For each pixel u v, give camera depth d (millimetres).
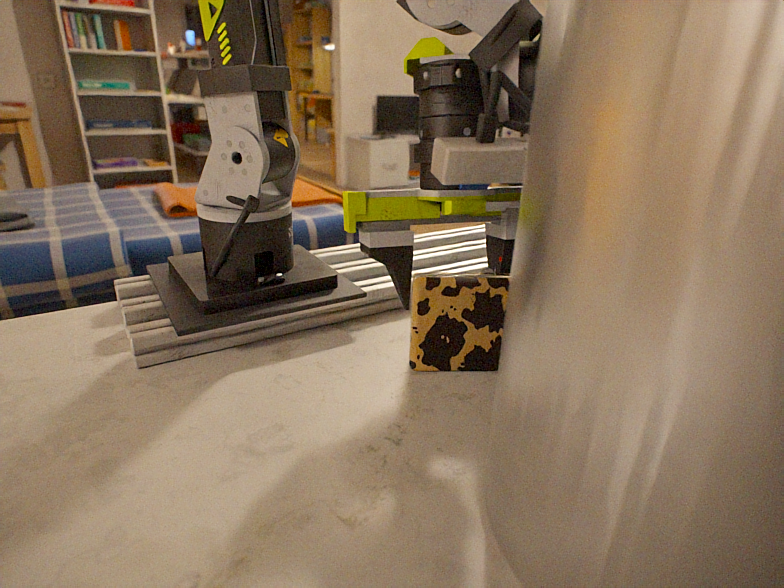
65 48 3097
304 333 510
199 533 283
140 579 256
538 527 238
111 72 3514
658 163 156
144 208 1970
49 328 503
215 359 458
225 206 487
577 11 180
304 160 6415
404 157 4649
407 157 4668
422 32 4785
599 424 195
